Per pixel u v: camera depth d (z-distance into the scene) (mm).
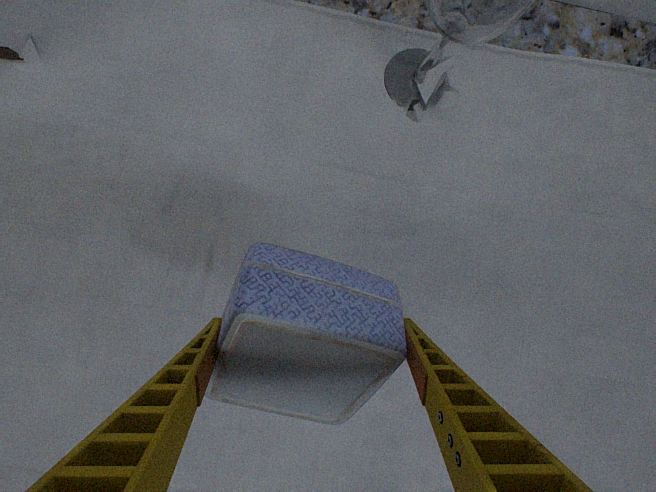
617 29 400
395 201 374
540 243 385
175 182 362
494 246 381
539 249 385
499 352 378
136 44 364
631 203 393
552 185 385
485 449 108
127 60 363
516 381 378
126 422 118
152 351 355
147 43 365
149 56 365
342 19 379
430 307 375
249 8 373
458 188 379
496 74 388
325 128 374
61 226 354
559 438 379
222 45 370
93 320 352
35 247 351
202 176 364
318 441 363
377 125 378
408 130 380
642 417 386
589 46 397
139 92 363
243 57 371
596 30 398
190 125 365
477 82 386
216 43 370
